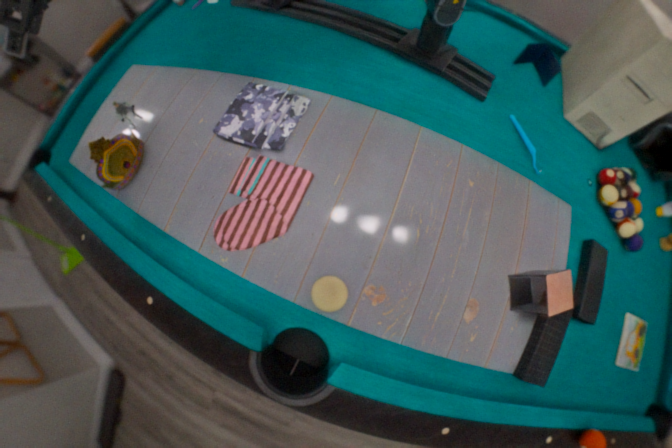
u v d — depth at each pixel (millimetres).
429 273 373
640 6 188
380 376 303
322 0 531
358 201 402
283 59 488
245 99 435
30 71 1073
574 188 408
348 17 506
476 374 329
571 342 328
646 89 229
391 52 491
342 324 357
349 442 894
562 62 513
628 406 264
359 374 302
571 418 252
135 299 325
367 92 458
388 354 344
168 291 329
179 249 386
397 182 409
